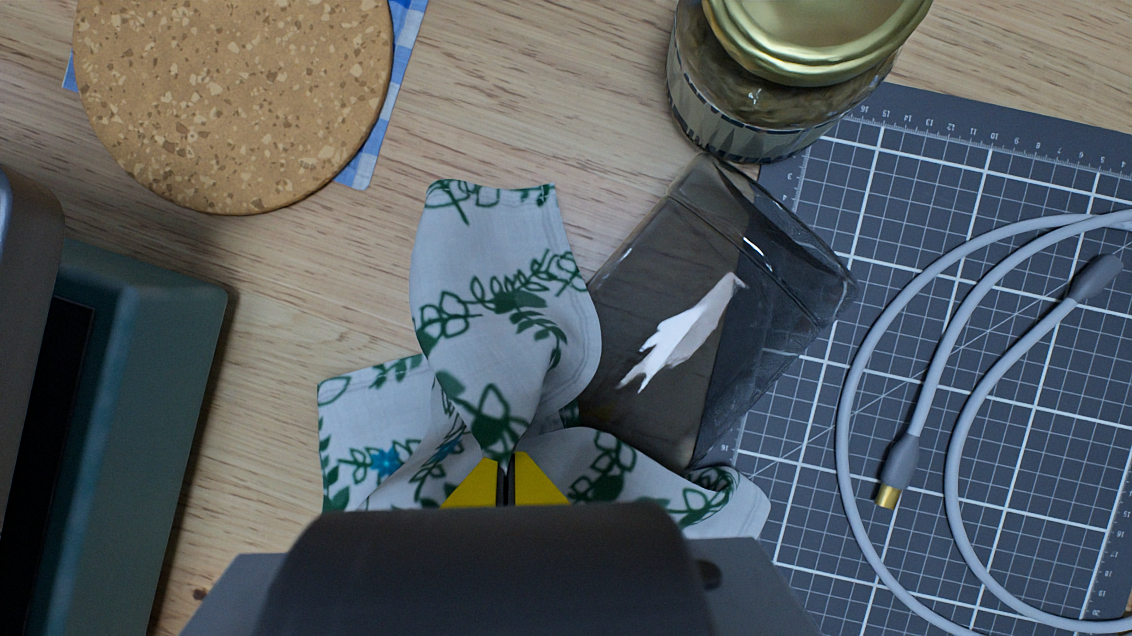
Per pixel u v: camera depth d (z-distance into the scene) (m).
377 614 0.060
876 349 0.272
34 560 0.222
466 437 0.224
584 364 0.238
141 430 0.242
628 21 0.271
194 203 0.278
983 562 0.277
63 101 0.289
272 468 0.297
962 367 0.270
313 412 0.294
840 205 0.268
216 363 0.295
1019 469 0.272
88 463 0.221
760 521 0.280
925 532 0.277
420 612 0.060
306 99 0.271
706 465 0.281
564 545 0.068
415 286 0.229
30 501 0.220
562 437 0.217
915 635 0.281
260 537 0.301
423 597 0.062
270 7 0.269
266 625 0.059
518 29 0.274
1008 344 0.268
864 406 0.274
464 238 0.247
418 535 0.070
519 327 0.224
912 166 0.265
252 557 0.101
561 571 0.065
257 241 0.289
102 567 0.243
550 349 0.213
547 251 0.267
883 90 0.263
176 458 0.273
